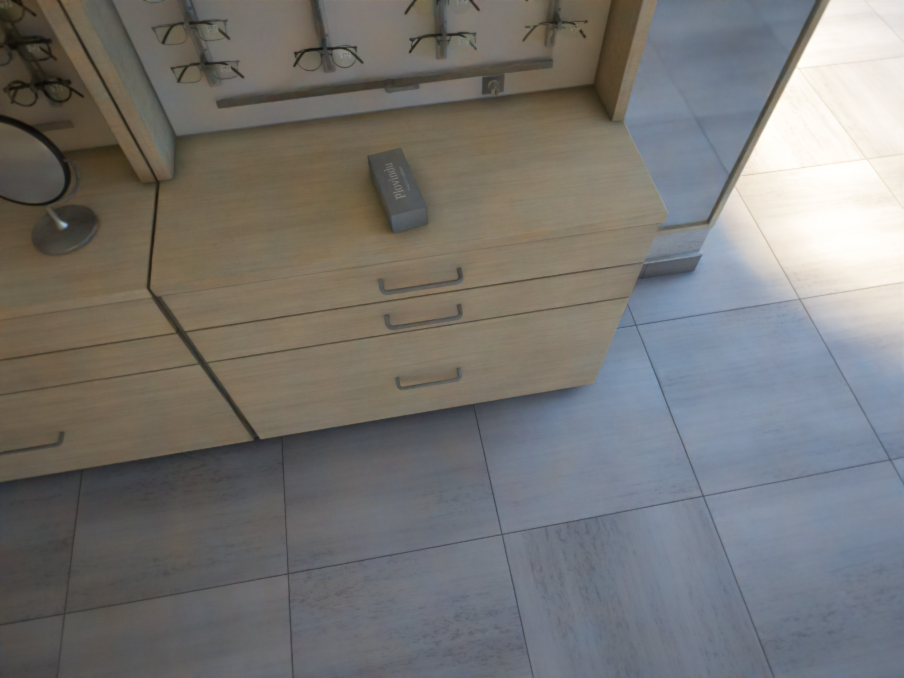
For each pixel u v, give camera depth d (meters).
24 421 1.456
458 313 1.358
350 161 1.297
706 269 2.208
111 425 1.546
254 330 1.312
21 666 1.567
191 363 1.375
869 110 2.647
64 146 1.307
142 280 1.141
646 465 1.835
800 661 1.562
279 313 1.277
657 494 1.790
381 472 1.830
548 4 1.233
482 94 1.385
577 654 1.577
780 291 2.157
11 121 0.993
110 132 1.299
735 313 2.110
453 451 1.862
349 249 1.175
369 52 1.253
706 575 1.673
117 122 1.140
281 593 1.658
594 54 1.351
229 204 1.237
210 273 1.148
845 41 2.903
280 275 1.169
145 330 1.244
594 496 1.788
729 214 2.342
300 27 1.183
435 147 1.317
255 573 1.684
